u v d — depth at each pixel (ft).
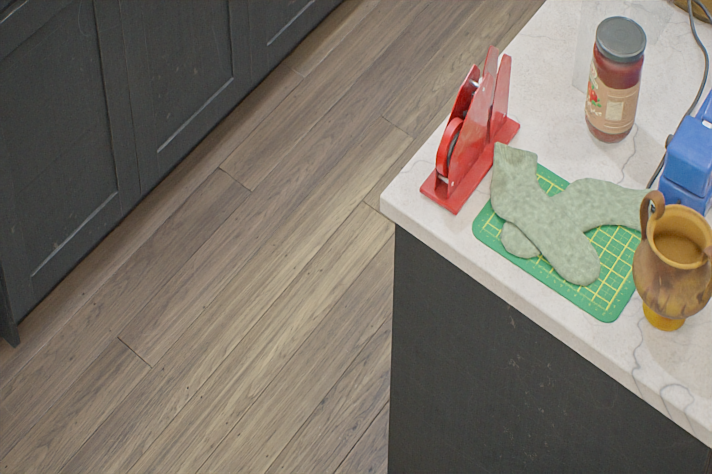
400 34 12.502
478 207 6.735
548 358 6.479
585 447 6.600
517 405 6.824
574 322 6.281
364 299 10.506
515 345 6.609
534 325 6.437
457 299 6.760
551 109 7.187
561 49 7.494
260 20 11.333
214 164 11.416
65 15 9.259
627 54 6.670
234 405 9.870
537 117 7.147
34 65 9.171
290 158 11.468
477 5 12.767
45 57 9.238
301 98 11.937
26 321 10.341
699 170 6.454
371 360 10.136
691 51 7.495
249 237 10.901
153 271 10.669
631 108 6.886
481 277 6.527
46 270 10.057
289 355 10.160
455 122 6.566
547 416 6.695
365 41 12.426
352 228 10.972
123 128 10.245
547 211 6.629
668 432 6.127
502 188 6.764
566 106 7.203
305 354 10.167
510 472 7.141
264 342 10.235
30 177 9.557
